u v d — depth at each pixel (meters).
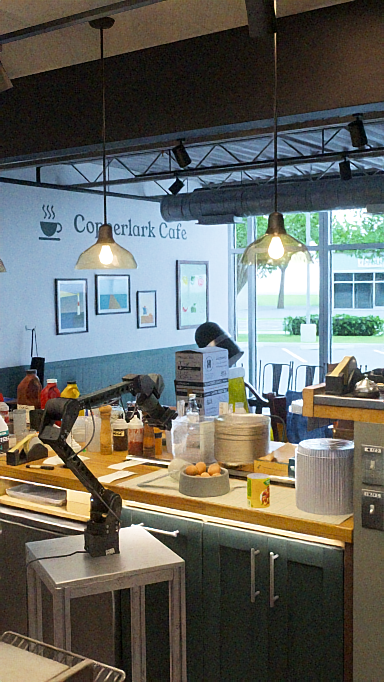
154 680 2.919
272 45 3.491
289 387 9.128
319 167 7.832
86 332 7.482
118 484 2.929
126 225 7.951
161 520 2.838
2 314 6.634
